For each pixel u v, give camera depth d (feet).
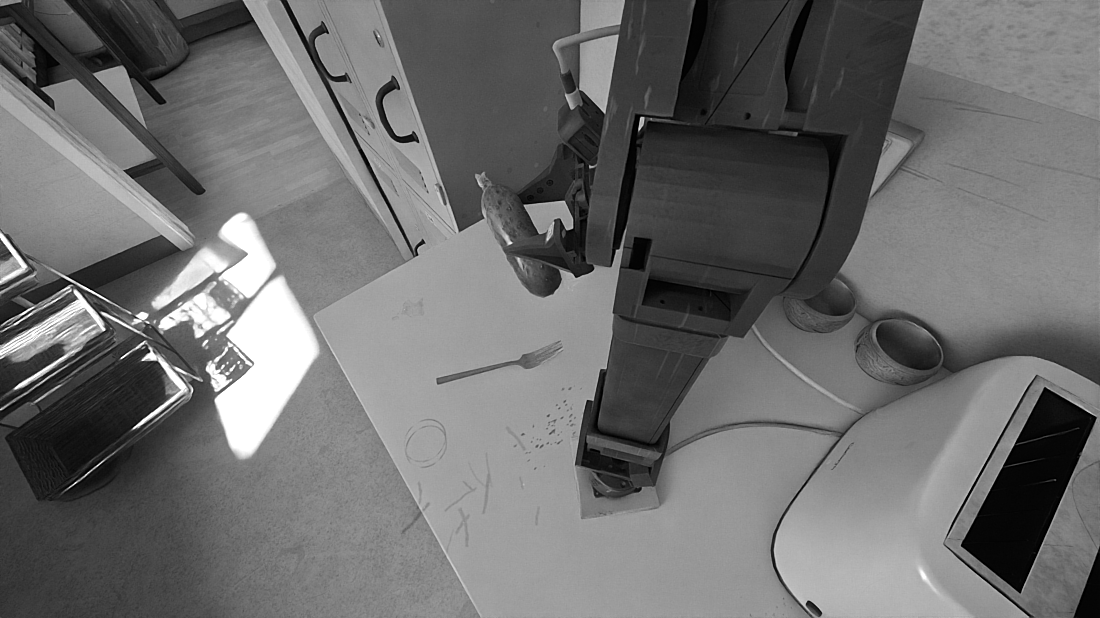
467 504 1.443
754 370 1.709
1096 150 1.062
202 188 6.417
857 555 0.920
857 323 1.826
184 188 6.568
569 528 1.386
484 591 1.290
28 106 4.020
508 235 1.342
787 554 1.200
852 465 1.195
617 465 1.244
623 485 1.255
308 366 4.527
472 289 2.026
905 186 1.444
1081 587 0.755
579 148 1.058
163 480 3.851
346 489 3.743
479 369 1.722
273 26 3.220
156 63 8.796
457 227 2.576
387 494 3.704
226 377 4.483
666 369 0.683
